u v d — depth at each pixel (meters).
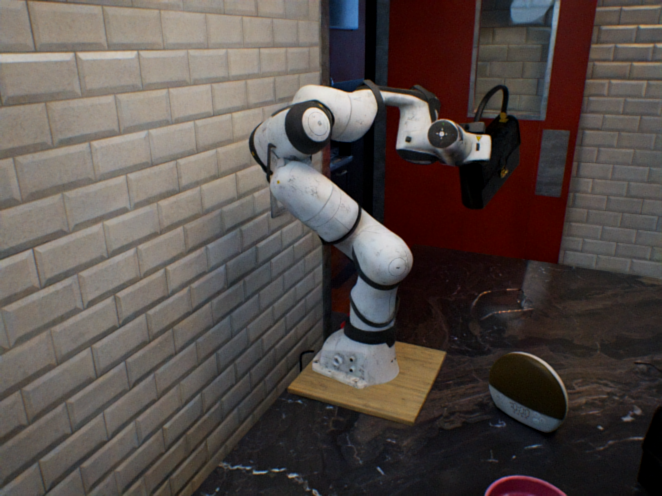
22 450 0.928
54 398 0.975
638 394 1.320
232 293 1.472
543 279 1.962
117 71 1.005
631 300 1.799
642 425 1.214
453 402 1.295
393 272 1.177
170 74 1.135
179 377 1.306
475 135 1.416
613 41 2.377
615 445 1.154
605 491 1.036
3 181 0.831
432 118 1.373
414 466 1.100
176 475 1.349
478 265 2.089
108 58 0.982
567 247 2.739
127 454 1.173
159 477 1.287
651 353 1.493
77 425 1.033
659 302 1.784
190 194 1.250
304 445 1.160
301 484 1.057
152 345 1.200
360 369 1.336
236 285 1.486
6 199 0.839
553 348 1.521
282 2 1.505
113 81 1.000
